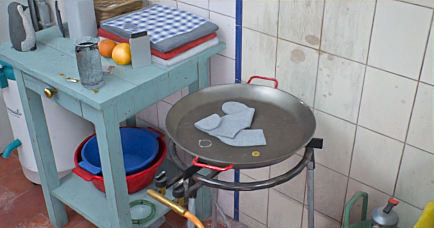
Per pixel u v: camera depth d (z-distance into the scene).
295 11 1.545
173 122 1.420
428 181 1.494
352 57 1.485
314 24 1.521
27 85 1.754
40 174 1.996
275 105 1.534
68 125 2.191
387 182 1.589
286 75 1.670
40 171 1.983
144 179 1.968
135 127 2.173
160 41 1.593
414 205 1.560
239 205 2.114
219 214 2.201
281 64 1.665
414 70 1.379
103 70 1.563
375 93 1.485
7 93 2.098
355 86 1.519
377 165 1.586
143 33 1.563
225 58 1.816
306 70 1.610
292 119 1.470
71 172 2.120
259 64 1.725
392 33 1.376
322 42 1.530
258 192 2.003
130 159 2.133
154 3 1.936
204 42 1.719
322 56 1.550
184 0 1.827
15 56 1.671
